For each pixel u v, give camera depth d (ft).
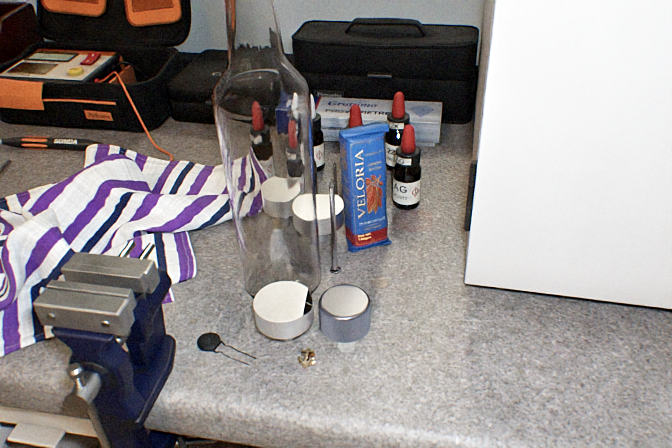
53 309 1.165
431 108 2.271
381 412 1.346
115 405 1.291
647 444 1.263
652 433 1.283
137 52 2.620
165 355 1.456
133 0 2.611
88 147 2.129
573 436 1.283
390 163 2.104
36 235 1.576
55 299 1.174
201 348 1.496
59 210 1.820
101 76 2.487
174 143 2.340
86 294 1.183
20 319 1.602
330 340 1.518
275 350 1.498
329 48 2.299
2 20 2.576
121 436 1.358
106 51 2.650
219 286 1.689
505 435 1.290
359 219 1.712
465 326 1.540
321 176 2.119
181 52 2.859
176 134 2.396
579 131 1.258
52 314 1.174
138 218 1.849
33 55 2.607
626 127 1.231
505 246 1.463
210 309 1.619
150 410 1.358
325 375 1.432
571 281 1.479
